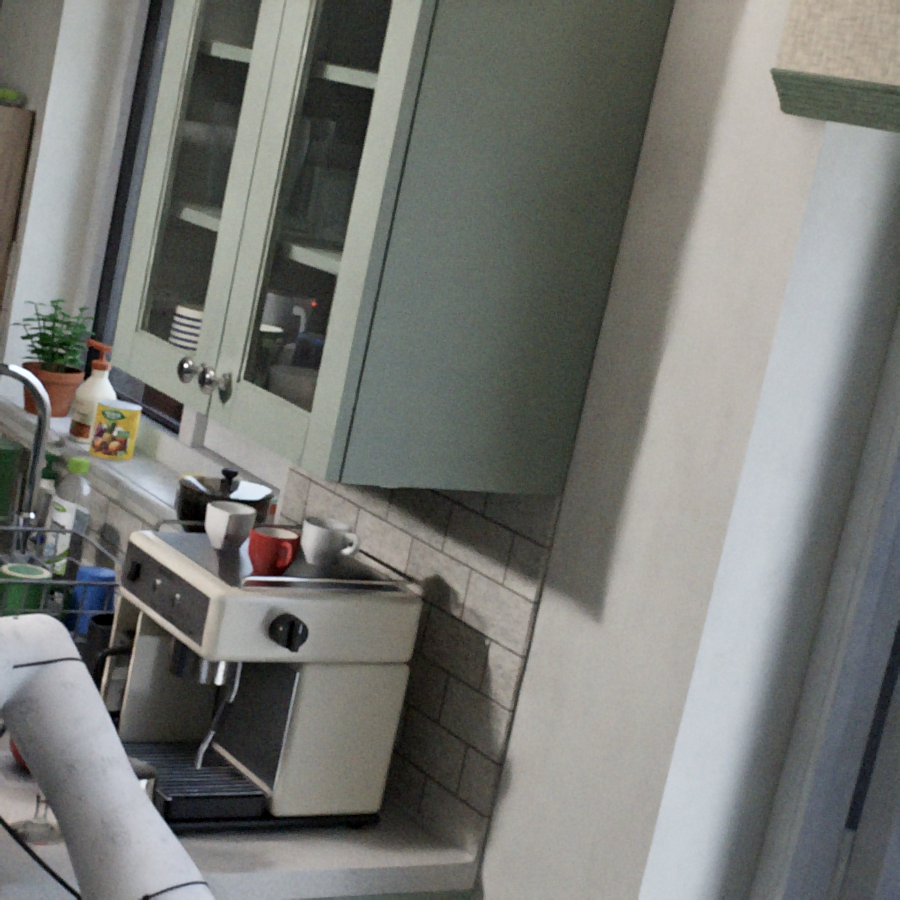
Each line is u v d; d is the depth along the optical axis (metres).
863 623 2.391
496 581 2.683
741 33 2.366
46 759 2.262
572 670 2.550
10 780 2.678
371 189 2.378
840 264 2.302
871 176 2.289
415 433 2.463
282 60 2.581
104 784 2.246
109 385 3.904
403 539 2.878
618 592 2.485
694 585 2.369
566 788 2.544
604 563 2.511
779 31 2.312
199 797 2.669
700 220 2.404
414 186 2.373
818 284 2.295
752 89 2.344
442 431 2.480
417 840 2.720
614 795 2.464
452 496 2.783
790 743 2.455
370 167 2.383
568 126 2.448
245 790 2.646
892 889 2.473
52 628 2.337
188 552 2.671
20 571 3.231
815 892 2.493
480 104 2.385
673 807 2.402
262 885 2.533
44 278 4.206
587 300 2.528
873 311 2.343
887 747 2.454
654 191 2.479
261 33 2.634
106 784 2.246
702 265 2.396
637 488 2.468
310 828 2.696
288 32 2.573
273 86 2.597
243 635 2.549
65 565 3.590
